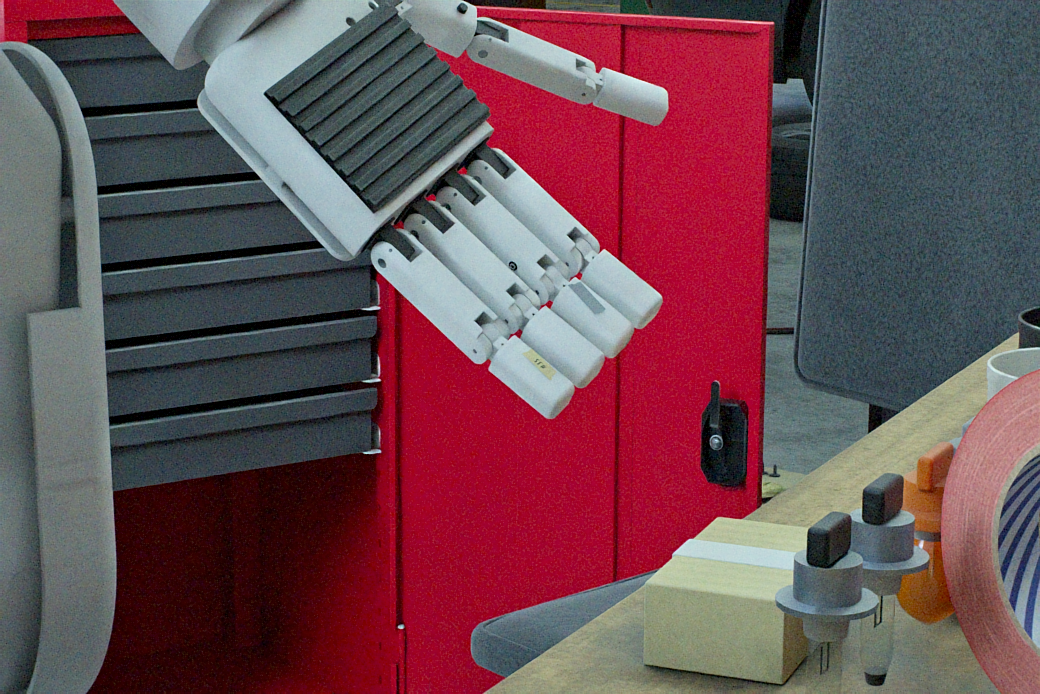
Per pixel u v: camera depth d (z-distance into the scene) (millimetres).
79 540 945
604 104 982
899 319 2428
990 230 2337
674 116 2625
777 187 6960
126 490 3201
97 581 953
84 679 975
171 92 2639
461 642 2854
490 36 959
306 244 2939
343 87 894
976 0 2336
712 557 913
